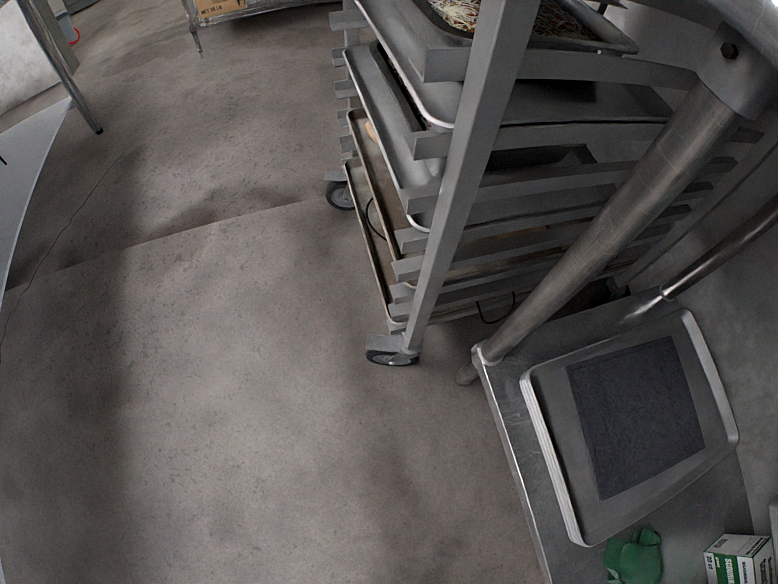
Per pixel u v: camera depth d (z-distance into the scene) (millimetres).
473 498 752
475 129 238
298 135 1223
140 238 1025
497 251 494
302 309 940
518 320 473
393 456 792
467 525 725
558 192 476
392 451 797
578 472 521
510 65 191
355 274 988
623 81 243
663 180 203
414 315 585
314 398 844
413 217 439
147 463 748
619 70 232
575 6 354
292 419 820
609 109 339
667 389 576
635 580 430
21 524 614
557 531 509
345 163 857
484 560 688
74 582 576
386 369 880
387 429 818
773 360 482
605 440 539
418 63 226
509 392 615
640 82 246
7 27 1033
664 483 504
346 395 850
